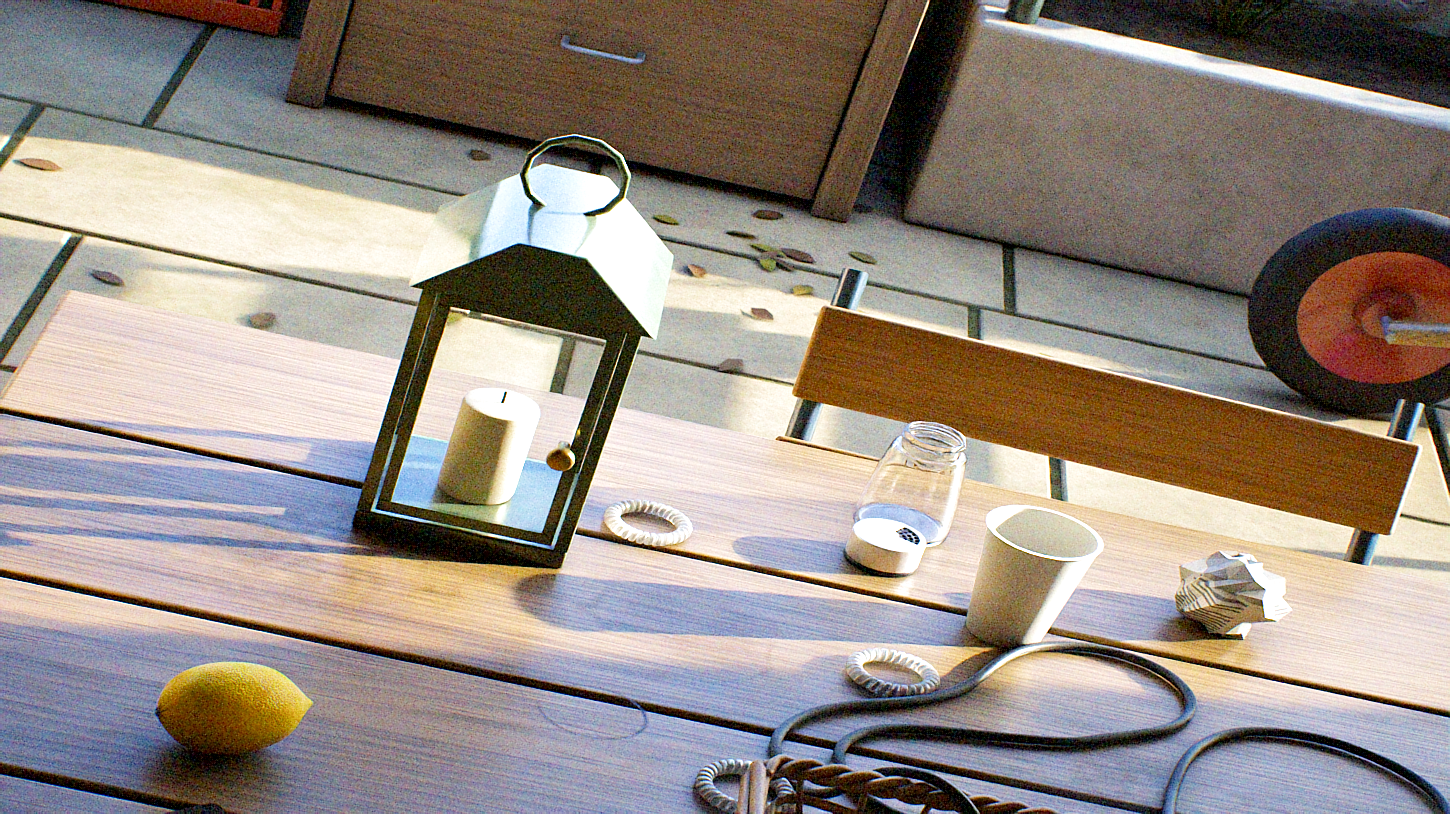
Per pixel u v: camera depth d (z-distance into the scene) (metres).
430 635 2.065
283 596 2.068
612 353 2.096
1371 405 4.531
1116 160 4.764
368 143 4.660
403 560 2.143
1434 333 4.396
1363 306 4.464
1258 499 2.491
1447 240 4.402
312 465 2.233
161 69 4.743
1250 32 5.009
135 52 4.781
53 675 1.929
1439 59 5.129
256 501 2.171
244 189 4.418
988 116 4.739
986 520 2.194
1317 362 4.508
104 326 2.352
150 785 1.849
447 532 2.168
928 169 4.786
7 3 4.844
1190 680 2.232
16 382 2.246
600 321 2.077
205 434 2.239
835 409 4.204
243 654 1.996
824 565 2.265
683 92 4.704
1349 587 2.415
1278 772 2.145
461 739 1.964
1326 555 4.133
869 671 2.146
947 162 4.778
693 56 4.676
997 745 2.097
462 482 2.198
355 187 4.507
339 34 4.673
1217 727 2.181
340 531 2.159
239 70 4.803
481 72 4.704
